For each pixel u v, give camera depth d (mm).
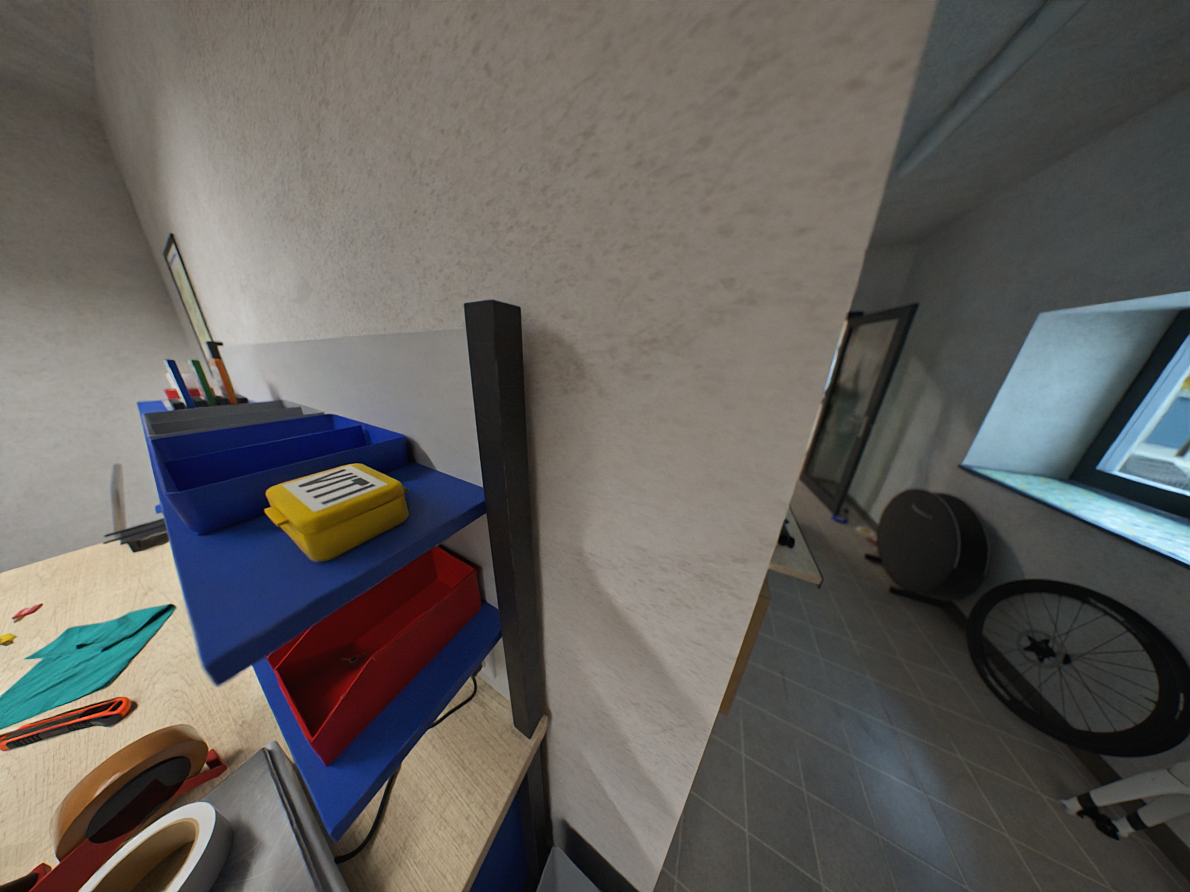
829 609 1606
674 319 208
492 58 221
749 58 149
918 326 2269
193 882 246
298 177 428
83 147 1225
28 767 377
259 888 261
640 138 186
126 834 308
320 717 270
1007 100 1082
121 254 1359
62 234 1219
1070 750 986
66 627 580
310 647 302
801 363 176
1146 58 900
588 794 514
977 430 1608
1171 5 762
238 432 409
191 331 1432
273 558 207
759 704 1148
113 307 1364
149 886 258
